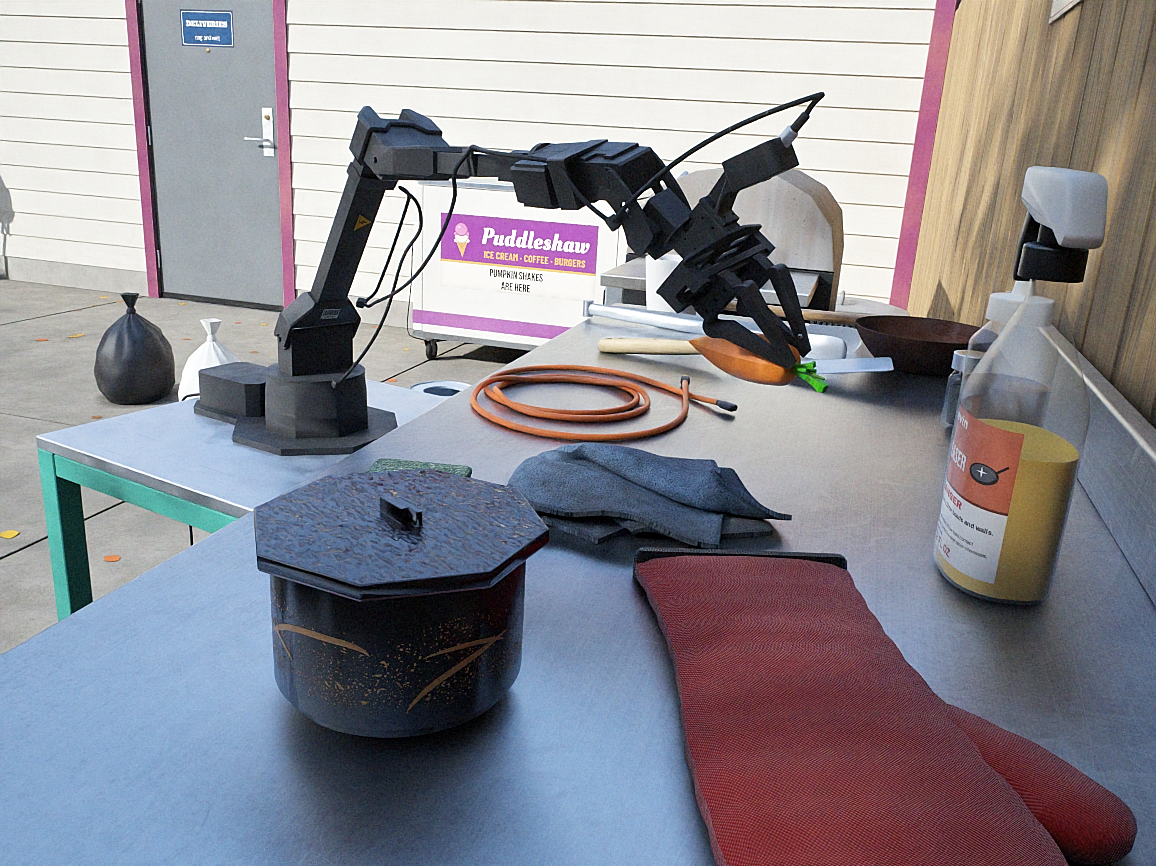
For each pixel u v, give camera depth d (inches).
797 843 13.58
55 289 243.47
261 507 17.67
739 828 13.97
